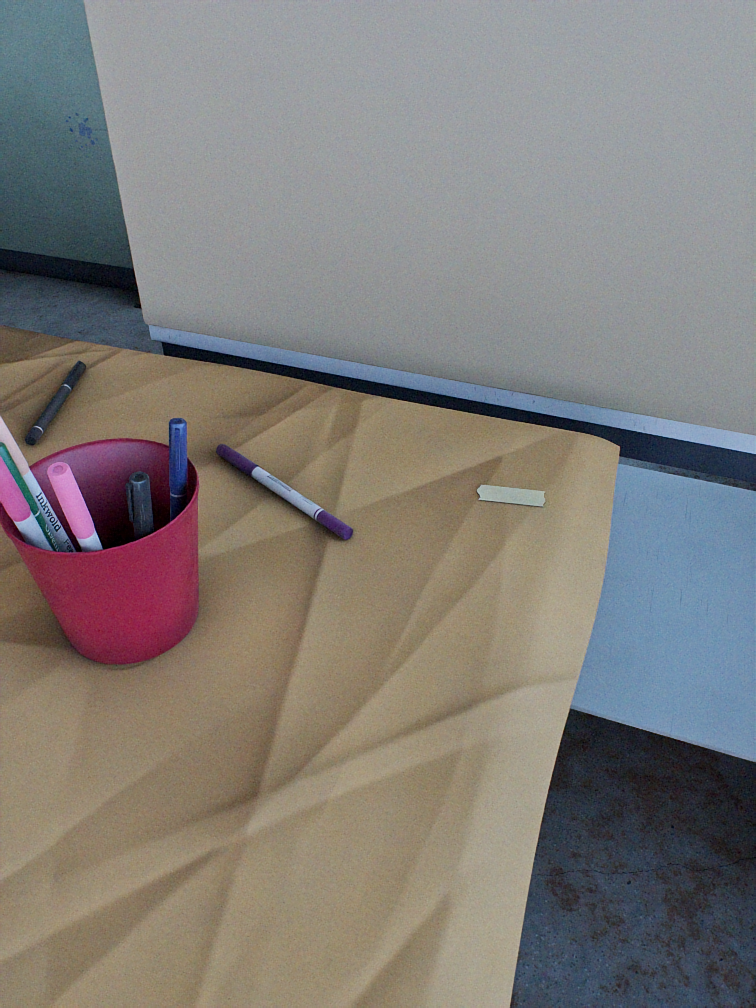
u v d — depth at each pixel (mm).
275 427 819
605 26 721
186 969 403
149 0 857
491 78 780
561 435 809
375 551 663
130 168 986
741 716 1335
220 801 478
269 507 711
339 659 568
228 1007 389
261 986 397
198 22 851
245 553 660
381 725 523
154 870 444
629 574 1617
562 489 735
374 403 859
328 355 1041
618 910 1306
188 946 412
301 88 853
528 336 924
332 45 816
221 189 957
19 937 415
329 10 797
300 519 697
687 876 1353
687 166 763
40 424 801
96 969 403
